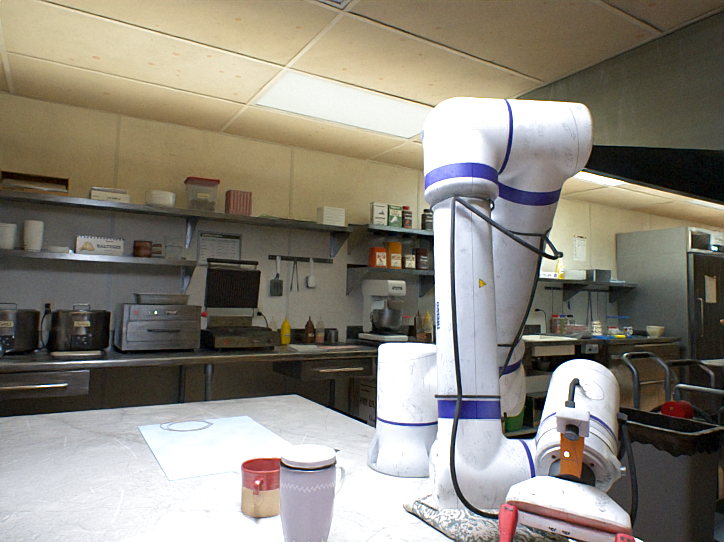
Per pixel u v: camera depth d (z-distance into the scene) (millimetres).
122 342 2809
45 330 3083
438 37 2285
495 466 751
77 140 3220
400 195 4498
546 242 934
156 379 3392
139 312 2861
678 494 1854
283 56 2500
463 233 836
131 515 912
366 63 2550
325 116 3318
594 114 2476
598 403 698
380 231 4137
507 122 870
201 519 902
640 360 4934
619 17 2095
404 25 2193
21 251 2772
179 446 1329
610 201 5791
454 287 791
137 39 2369
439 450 769
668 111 2172
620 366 4764
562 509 581
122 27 2270
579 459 612
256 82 2806
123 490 1028
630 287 5785
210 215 3310
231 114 3308
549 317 5430
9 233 2828
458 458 755
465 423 765
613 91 2397
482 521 857
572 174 927
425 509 914
